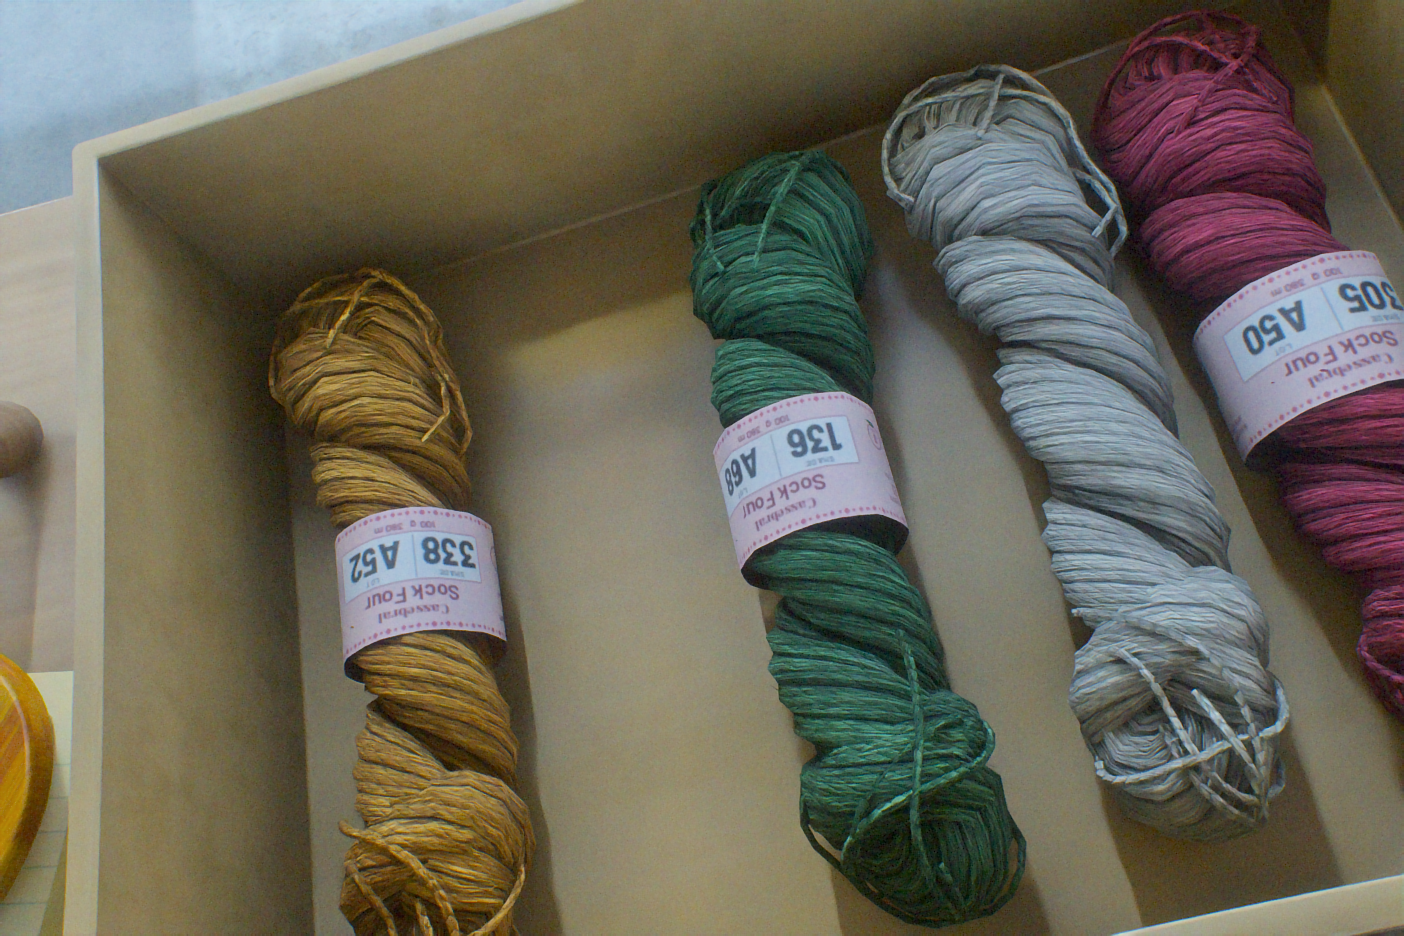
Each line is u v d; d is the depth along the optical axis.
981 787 0.330
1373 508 0.332
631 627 0.413
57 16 0.898
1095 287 0.372
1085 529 0.352
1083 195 0.404
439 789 0.355
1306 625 0.369
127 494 0.365
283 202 0.438
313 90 0.397
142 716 0.343
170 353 0.411
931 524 0.405
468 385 0.464
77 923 0.306
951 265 0.402
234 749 0.381
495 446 0.452
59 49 0.886
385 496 0.395
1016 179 0.385
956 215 0.395
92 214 0.395
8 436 0.480
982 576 0.394
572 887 0.385
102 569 0.345
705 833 0.383
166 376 0.404
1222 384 0.369
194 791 0.356
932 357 0.428
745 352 0.388
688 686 0.401
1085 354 0.368
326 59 0.832
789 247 0.394
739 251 0.396
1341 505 0.341
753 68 0.428
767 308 0.388
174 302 0.423
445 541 0.391
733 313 0.394
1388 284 0.353
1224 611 0.327
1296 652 0.367
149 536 0.369
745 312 0.393
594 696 0.407
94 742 0.324
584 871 0.386
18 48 0.894
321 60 0.833
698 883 0.377
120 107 0.853
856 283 0.413
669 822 0.386
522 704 0.411
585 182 0.461
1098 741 0.342
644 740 0.398
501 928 0.353
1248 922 0.253
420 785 0.356
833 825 0.332
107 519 0.353
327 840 0.408
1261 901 0.345
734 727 0.393
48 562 0.483
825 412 0.369
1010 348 0.387
